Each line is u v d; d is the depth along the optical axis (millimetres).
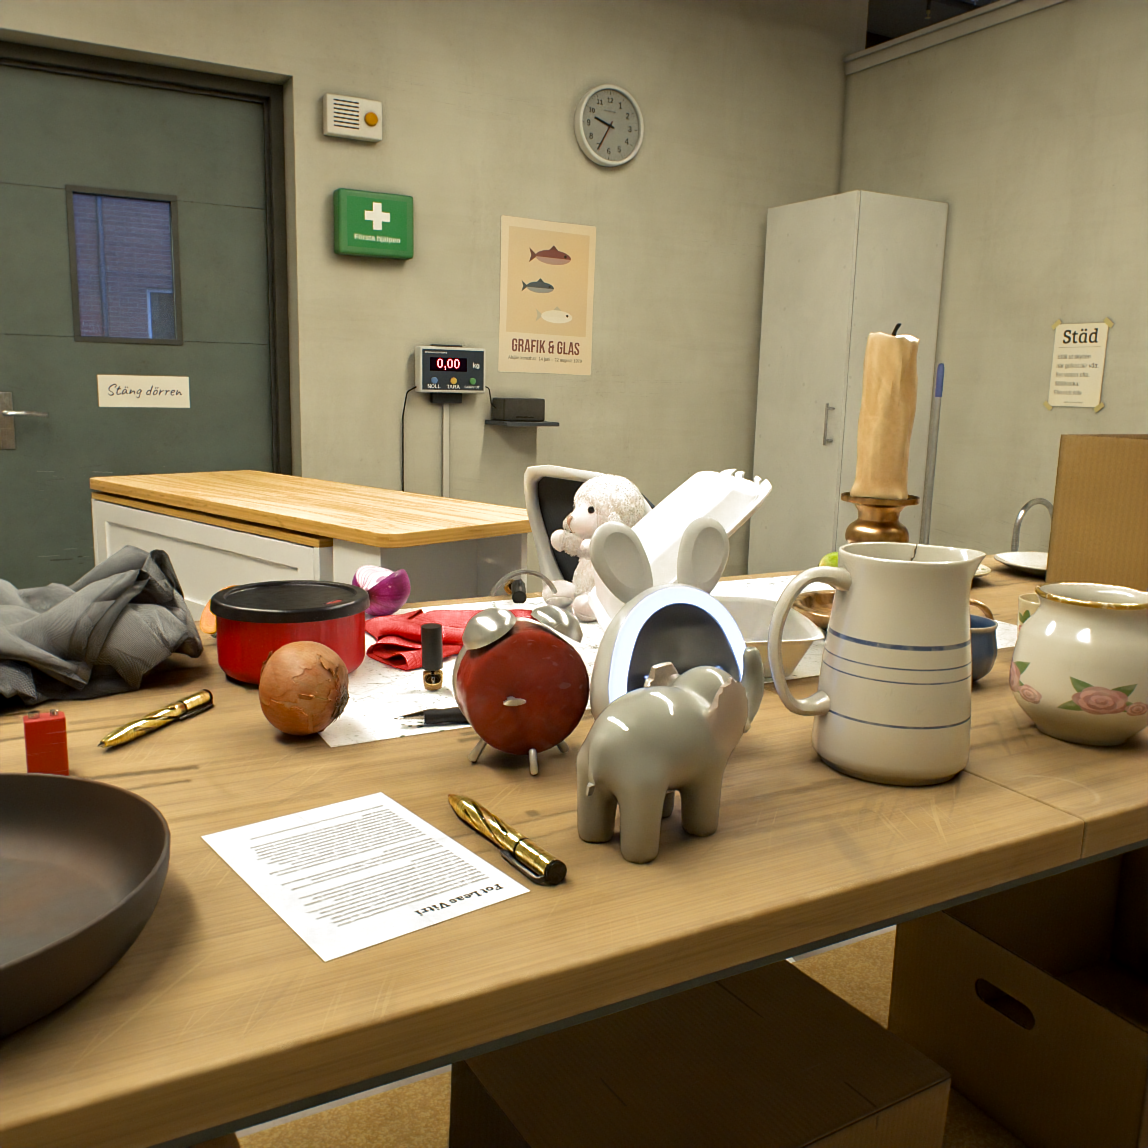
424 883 601
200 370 3777
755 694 726
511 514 2290
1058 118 3817
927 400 4400
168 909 566
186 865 617
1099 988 1671
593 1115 1029
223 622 969
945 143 4265
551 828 681
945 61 4238
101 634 929
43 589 1051
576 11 4038
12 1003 433
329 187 3700
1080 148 3749
